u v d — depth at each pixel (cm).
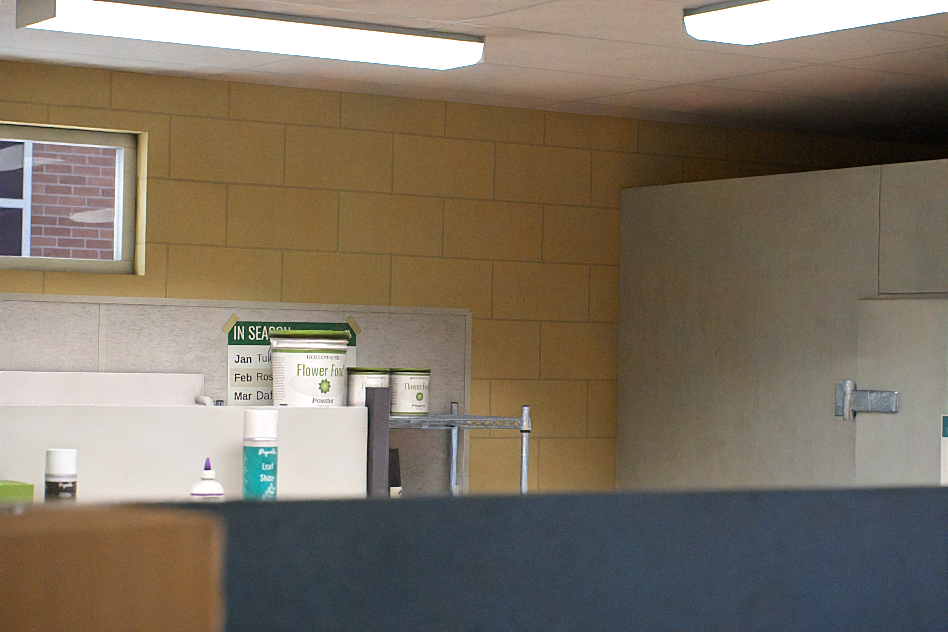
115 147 699.9
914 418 652.3
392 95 740.8
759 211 728.7
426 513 149.5
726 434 739.6
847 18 515.6
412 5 553.6
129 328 691.5
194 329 703.3
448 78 693.9
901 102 733.7
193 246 703.7
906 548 172.6
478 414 760.0
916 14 508.0
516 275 768.8
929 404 647.3
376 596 147.3
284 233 721.0
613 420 790.3
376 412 436.4
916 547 173.1
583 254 784.0
